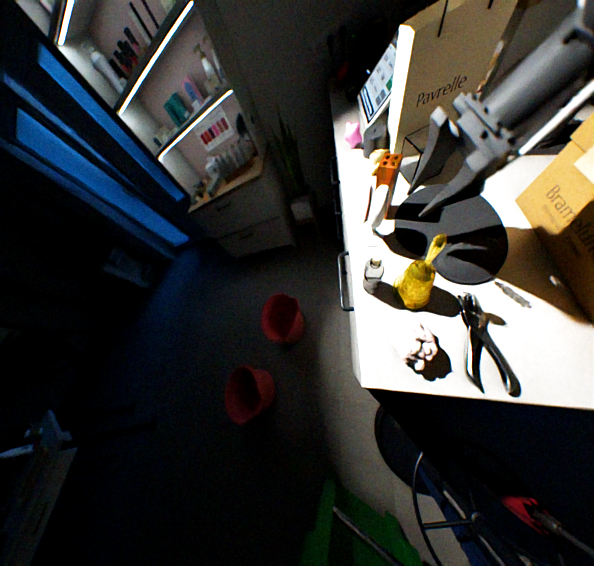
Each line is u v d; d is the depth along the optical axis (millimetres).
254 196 1149
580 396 162
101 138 1389
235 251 1781
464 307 238
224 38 715
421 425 767
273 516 900
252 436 1140
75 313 3109
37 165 1503
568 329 185
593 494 496
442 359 234
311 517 830
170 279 2704
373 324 300
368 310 313
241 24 731
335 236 1509
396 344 245
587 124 169
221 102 986
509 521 557
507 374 188
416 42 259
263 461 1044
